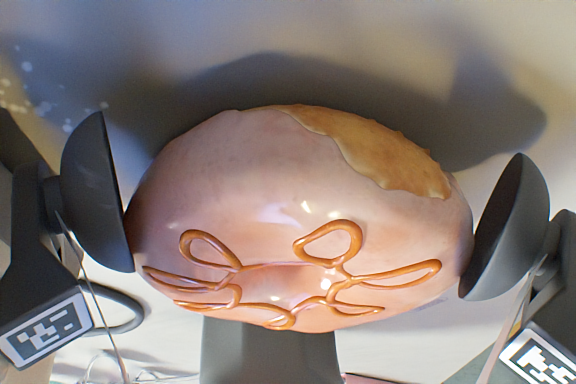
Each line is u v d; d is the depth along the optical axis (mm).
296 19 97
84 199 93
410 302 131
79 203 93
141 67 110
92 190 92
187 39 102
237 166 95
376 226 98
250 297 139
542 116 117
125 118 126
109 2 93
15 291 77
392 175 98
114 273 227
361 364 383
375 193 95
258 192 94
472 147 130
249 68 109
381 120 123
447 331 293
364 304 135
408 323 278
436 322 275
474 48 100
